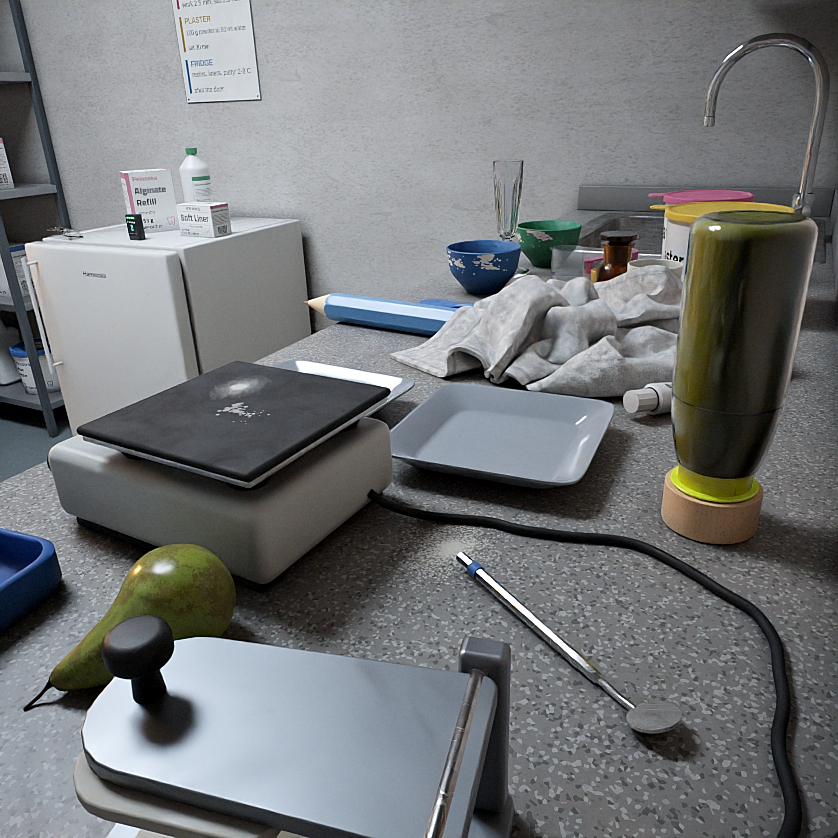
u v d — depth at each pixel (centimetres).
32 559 44.2
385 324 90.7
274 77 214.5
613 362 66.3
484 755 22.0
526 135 187.4
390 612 40.3
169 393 49.3
